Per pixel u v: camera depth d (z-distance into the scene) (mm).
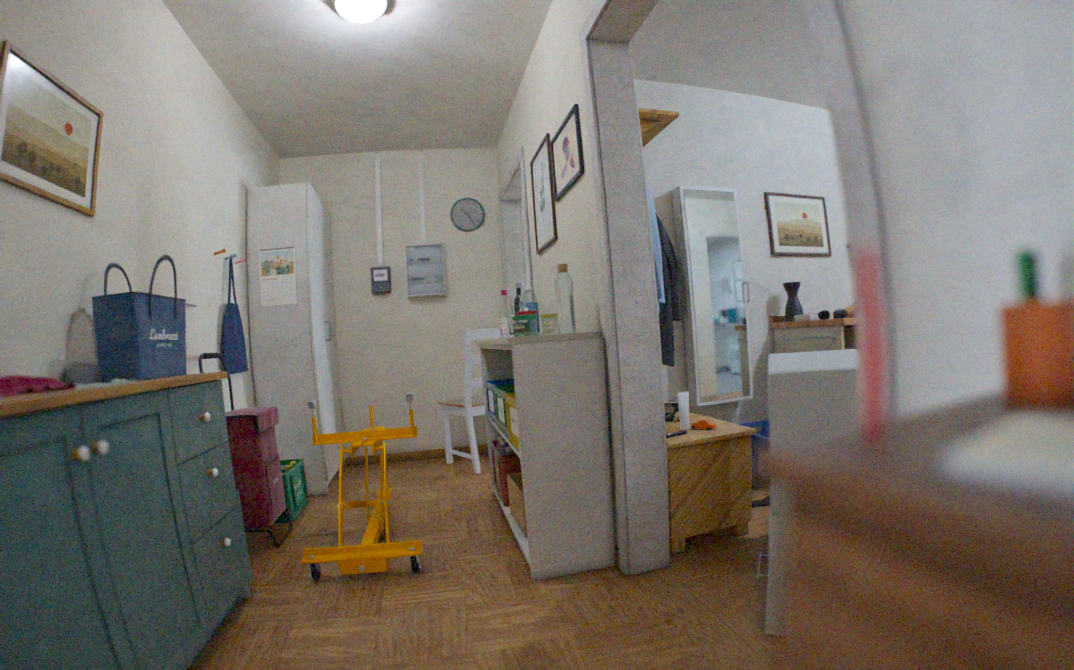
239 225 2723
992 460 218
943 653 204
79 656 638
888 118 581
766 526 2012
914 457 273
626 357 1719
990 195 453
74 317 1186
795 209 3210
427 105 3085
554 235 2346
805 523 327
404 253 3835
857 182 642
